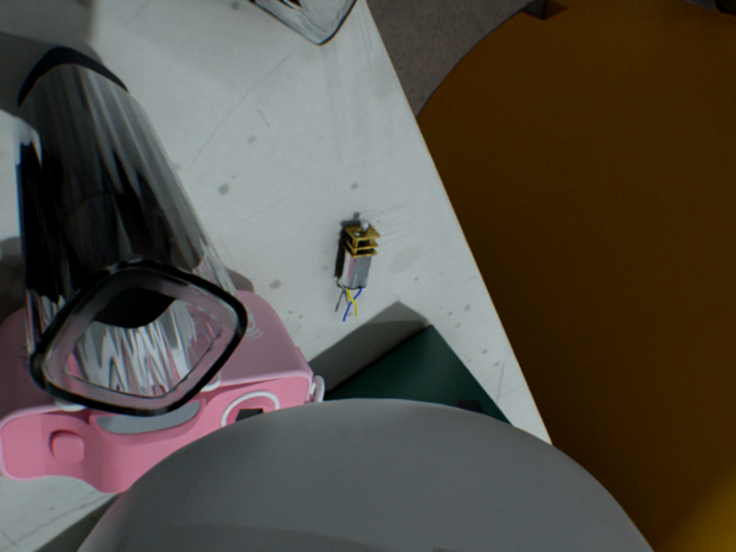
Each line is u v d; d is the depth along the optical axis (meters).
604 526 0.063
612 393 0.850
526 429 0.435
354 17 0.203
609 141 0.941
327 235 0.253
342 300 0.279
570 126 0.997
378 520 0.054
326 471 0.062
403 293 0.294
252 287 0.252
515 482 0.064
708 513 0.739
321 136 0.224
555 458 0.075
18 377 0.181
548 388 0.959
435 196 0.266
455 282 0.306
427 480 0.061
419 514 0.055
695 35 1.021
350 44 0.208
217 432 0.079
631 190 0.884
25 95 0.166
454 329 0.328
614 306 0.857
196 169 0.211
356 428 0.071
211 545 0.054
